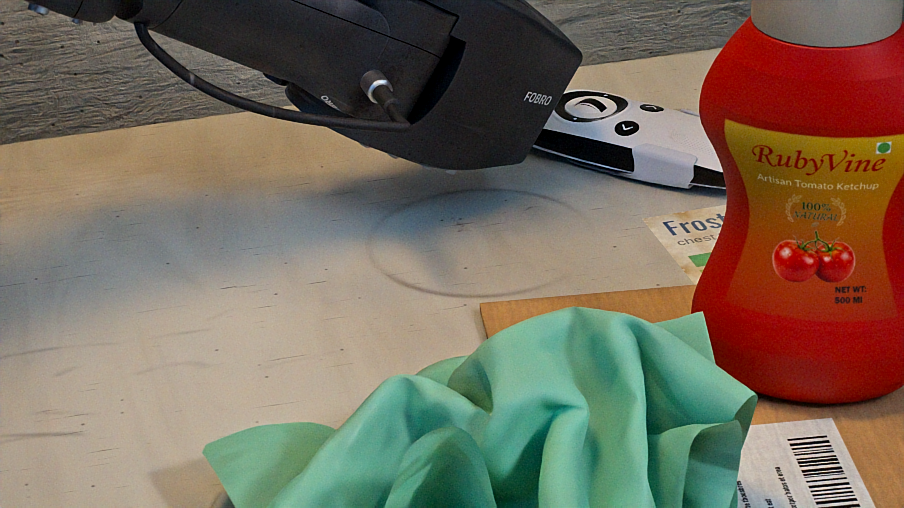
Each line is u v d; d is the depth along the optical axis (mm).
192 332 900
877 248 790
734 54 770
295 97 936
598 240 959
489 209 989
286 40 891
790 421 817
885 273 794
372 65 911
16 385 868
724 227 813
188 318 910
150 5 864
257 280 938
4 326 910
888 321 797
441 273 937
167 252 963
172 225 986
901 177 775
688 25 1259
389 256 953
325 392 855
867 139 758
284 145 1057
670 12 1253
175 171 1036
